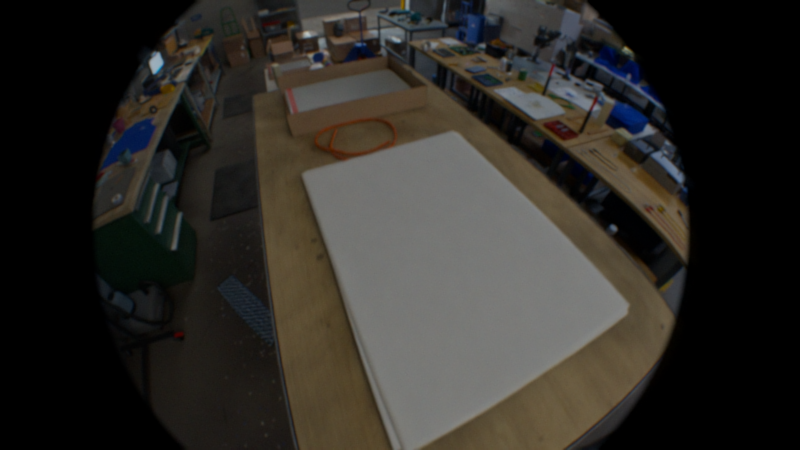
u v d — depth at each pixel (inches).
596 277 14.83
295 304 15.04
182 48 163.35
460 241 16.82
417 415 10.97
